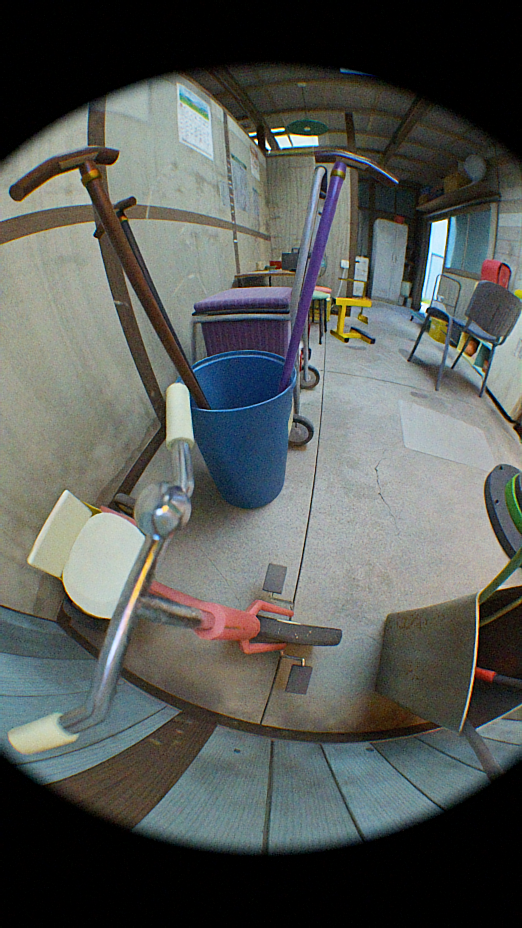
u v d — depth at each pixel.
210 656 0.406
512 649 0.129
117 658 0.081
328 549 0.590
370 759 0.109
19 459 0.309
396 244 2.353
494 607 0.245
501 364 0.914
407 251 2.596
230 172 0.615
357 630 0.430
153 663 0.377
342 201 1.153
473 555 0.491
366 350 1.495
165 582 0.539
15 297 0.182
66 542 0.287
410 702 0.177
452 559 0.503
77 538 0.310
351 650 0.396
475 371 1.418
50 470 0.406
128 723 0.143
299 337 0.363
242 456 0.483
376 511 0.654
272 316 0.540
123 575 0.273
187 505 0.145
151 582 0.124
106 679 0.068
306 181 1.042
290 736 0.227
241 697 0.331
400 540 0.579
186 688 0.339
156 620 0.121
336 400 1.049
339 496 0.702
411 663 0.248
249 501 0.649
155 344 0.732
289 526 0.647
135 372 0.671
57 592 0.391
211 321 0.587
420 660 0.229
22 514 0.316
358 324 2.005
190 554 0.598
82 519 0.329
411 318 2.389
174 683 0.345
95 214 0.237
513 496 0.502
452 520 0.590
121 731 0.115
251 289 0.688
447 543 0.542
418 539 0.571
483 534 0.527
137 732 0.130
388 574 0.518
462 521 0.579
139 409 0.735
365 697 0.298
